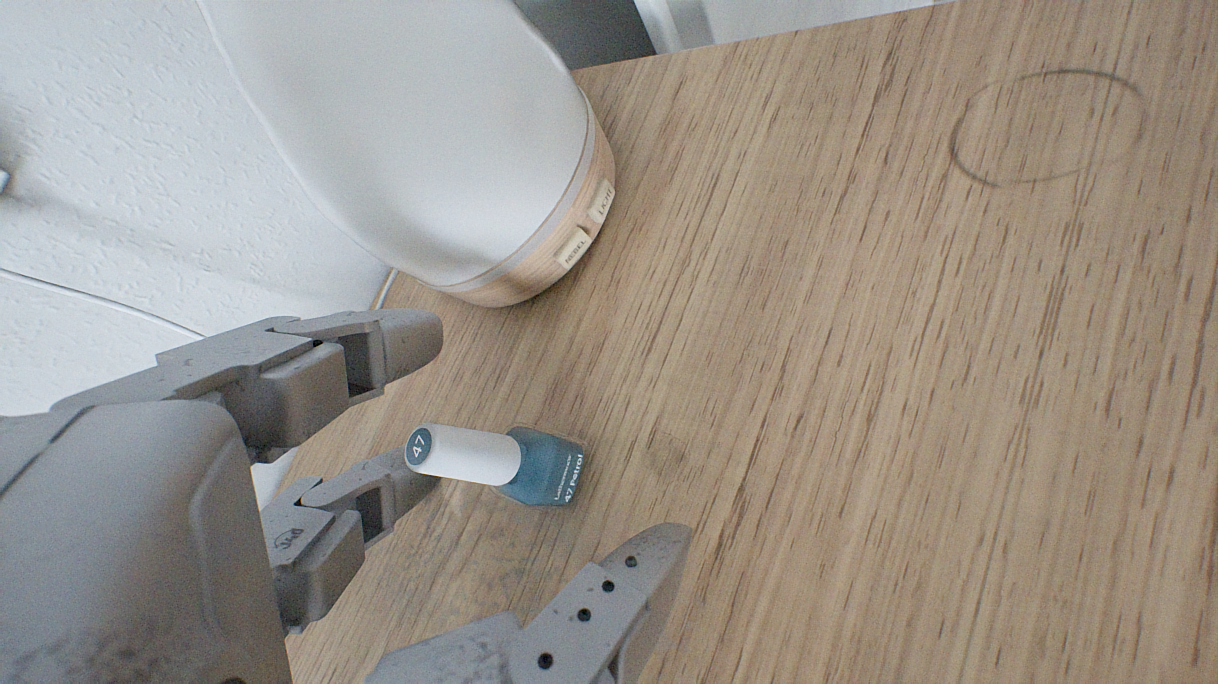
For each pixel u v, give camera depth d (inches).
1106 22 5.62
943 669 4.40
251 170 10.27
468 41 5.79
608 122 9.88
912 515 4.92
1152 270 4.63
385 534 6.16
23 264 8.05
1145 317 4.54
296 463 11.53
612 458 7.01
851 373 5.71
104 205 8.64
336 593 4.96
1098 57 5.53
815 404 5.80
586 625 2.96
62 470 2.22
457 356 9.76
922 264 5.73
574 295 8.62
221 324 10.51
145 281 9.33
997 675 4.21
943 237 5.71
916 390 5.30
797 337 6.21
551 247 7.84
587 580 3.31
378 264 13.12
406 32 5.45
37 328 8.35
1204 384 4.19
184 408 2.82
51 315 8.44
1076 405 4.57
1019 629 4.24
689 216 7.87
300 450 11.65
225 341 4.10
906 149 6.34
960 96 6.21
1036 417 4.69
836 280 6.20
